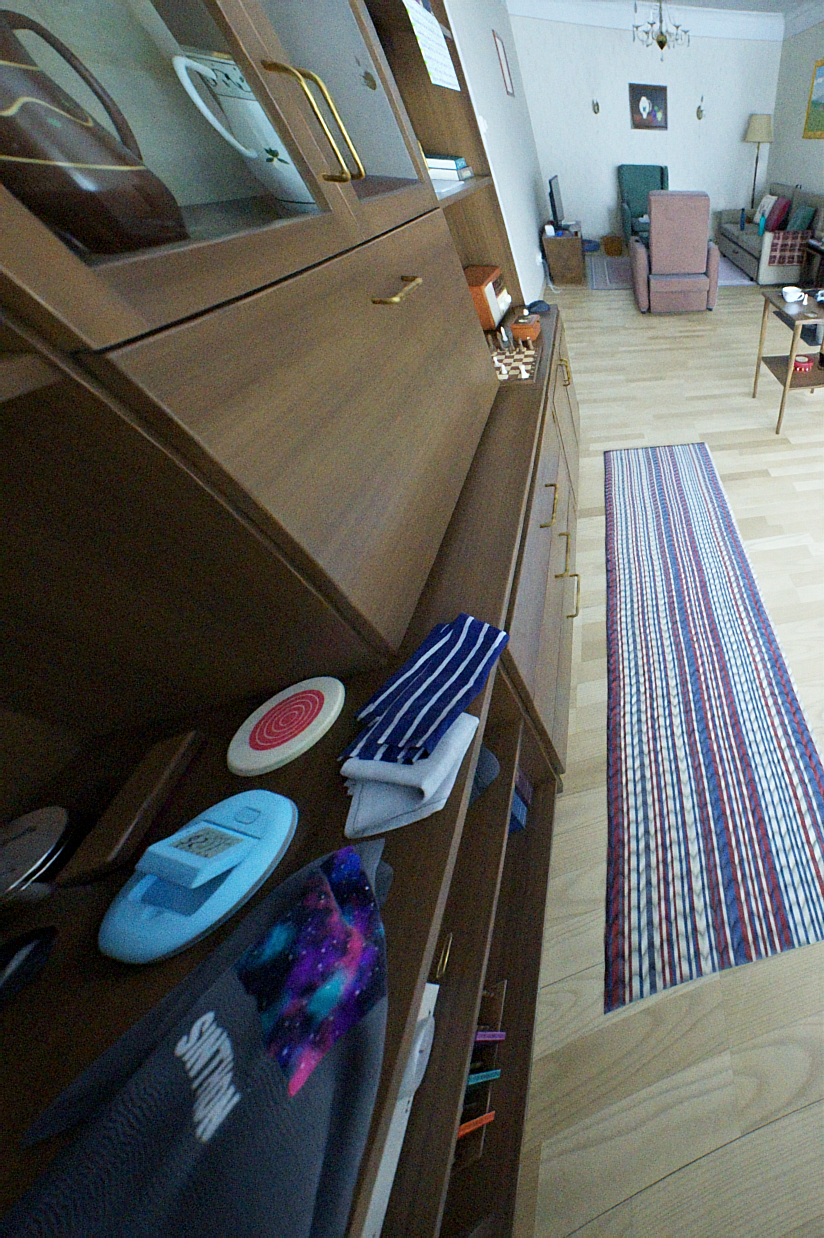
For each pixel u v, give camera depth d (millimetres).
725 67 5953
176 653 543
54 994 455
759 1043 889
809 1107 851
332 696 604
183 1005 424
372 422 636
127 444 384
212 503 430
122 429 376
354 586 564
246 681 601
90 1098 414
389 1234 524
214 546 461
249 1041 401
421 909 467
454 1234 733
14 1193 396
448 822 515
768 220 5800
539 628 938
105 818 512
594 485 2124
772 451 2400
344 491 561
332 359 570
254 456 443
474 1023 601
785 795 1150
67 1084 423
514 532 863
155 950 452
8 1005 455
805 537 1876
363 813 516
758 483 2168
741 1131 834
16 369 328
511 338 1693
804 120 5495
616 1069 868
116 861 494
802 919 994
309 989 411
